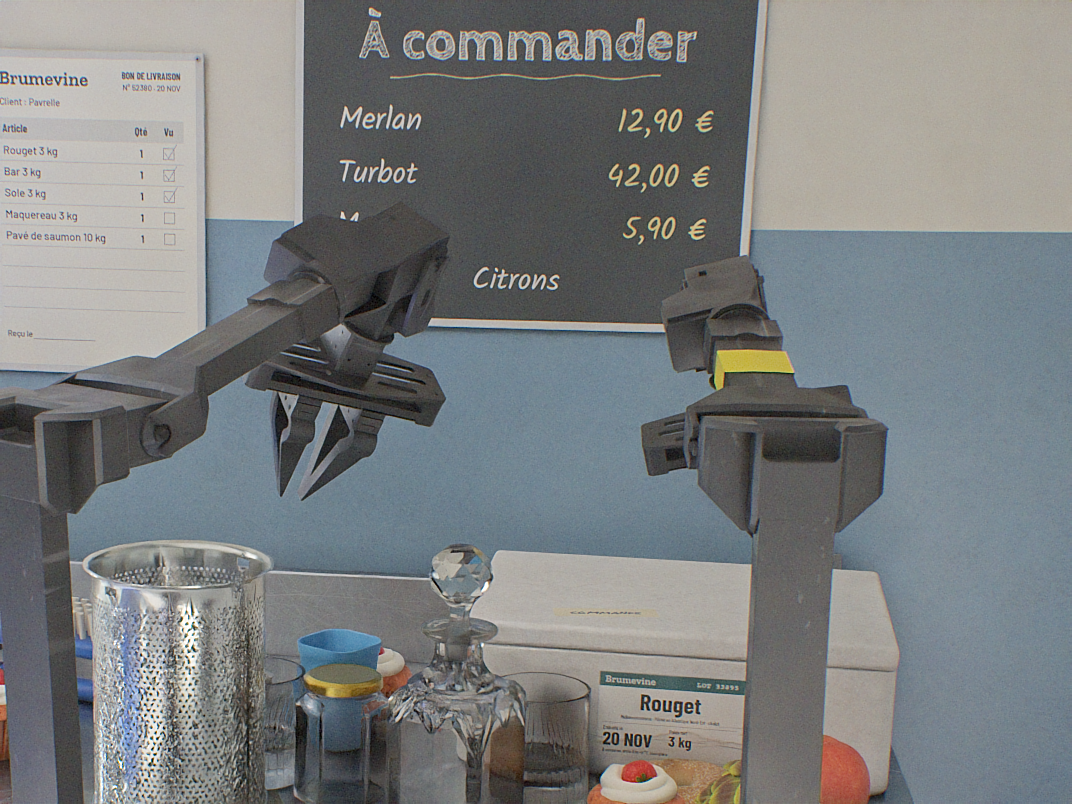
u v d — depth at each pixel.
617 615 1.739
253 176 1.970
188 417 1.153
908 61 1.863
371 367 1.409
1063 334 1.901
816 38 1.869
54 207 1.996
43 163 1.987
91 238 1.998
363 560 2.048
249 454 2.038
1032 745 1.998
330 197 1.956
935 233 1.895
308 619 2.048
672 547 2.000
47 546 1.127
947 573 1.969
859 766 1.585
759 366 1.250
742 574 1.882
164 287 2.000
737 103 1.883
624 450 1.983
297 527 2.049
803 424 1.108
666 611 1.754
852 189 1.896
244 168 1.969
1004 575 1.962
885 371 1.931
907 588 1.978
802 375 1.942
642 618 1.731
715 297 1.356
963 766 2.013
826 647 1.106
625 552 2.008
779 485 1.091
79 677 1.911
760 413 1.177
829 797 1.573
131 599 1.505
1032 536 1.949
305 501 2.041
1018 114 1.861
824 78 1.876
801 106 1.884
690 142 1.897
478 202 1.937
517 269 1.947
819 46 1.870
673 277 1.929
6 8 1.965
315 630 2.050
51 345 2.031
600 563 1.916
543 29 1.891
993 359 1.915
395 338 1.988
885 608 1.776
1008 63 1.852
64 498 1.125
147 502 2.065
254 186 1.972
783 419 1.115
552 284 1.946
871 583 1.856
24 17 1.964
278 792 1.682
